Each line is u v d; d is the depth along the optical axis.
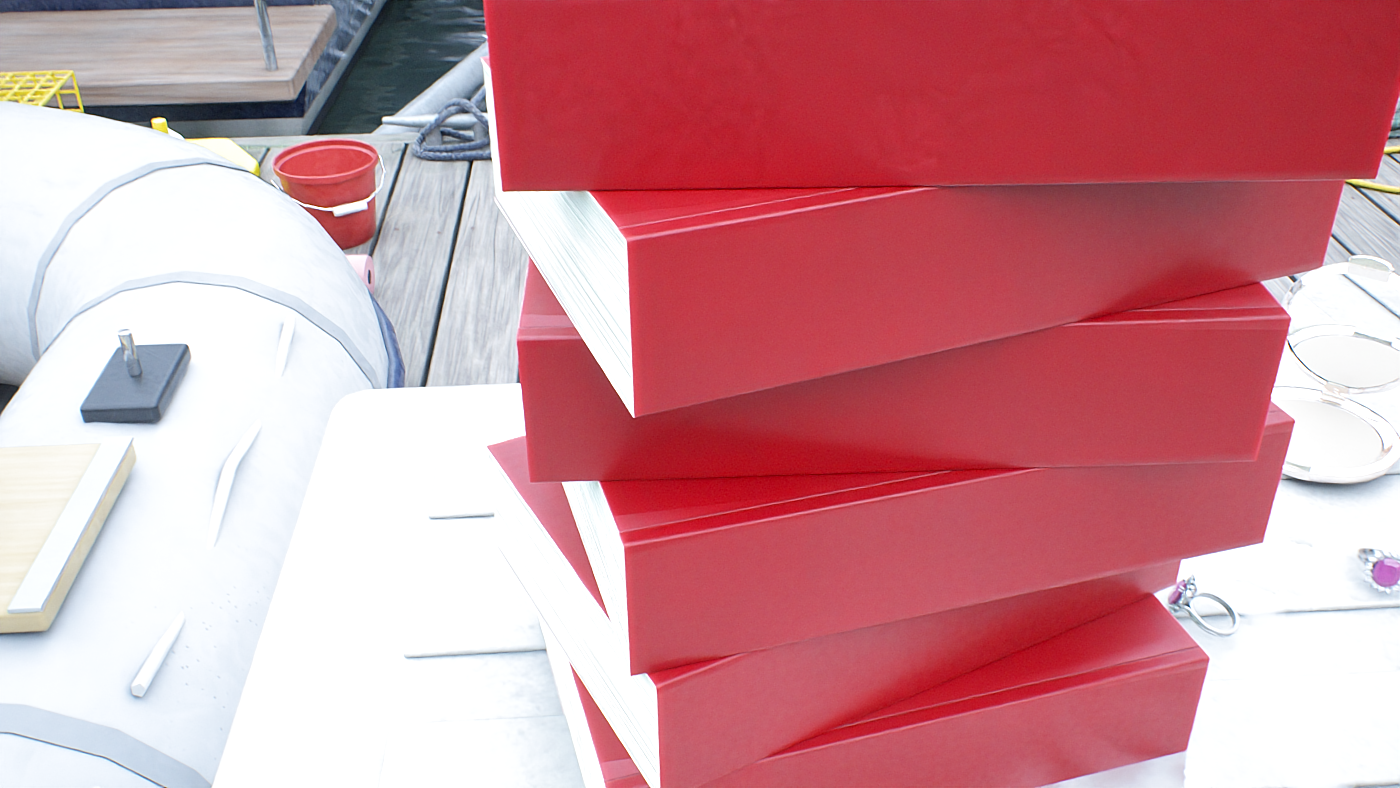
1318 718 0.464
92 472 0.947
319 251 1.406
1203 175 0.303
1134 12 0.283
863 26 0.284
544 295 0.357
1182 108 0.294
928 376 0.348
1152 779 0.442
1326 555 0.540
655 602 0.350
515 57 0.286
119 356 1.100
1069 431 0.359
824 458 0.360
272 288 1.276
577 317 0.338
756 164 0.300
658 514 0.348
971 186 0.308
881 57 0.287
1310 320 0.619
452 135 2.457
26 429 1.054
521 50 0.285
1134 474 0.376
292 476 1.097
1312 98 0.294
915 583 0.374
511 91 0.290
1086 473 0.371
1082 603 0.438
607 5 0.280
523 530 0.441
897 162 0.300
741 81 0.290
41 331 1.406
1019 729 0.421
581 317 0.333
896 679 0.408
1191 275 0.348
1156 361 0.348
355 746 0.461
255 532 1.019
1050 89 0.292
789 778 0.402
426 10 4.775
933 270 0.316
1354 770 0.445
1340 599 0.517
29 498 0.927
